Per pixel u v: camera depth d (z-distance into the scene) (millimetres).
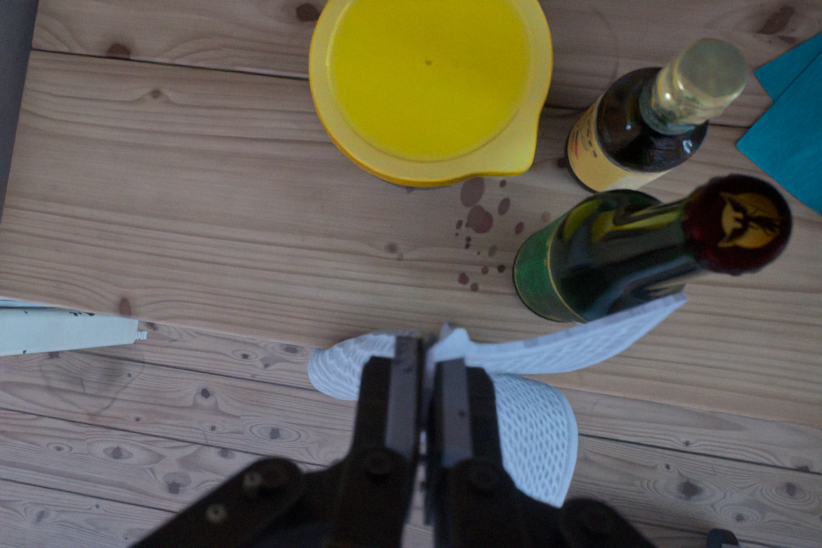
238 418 1303
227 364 1311
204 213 445
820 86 406
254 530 105
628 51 422
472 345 158
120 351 1336
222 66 451
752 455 1199
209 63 452
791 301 403
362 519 108
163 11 457
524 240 422
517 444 245
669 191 414
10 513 1340
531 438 267
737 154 411
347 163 437
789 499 1188
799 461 1190
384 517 109
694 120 291
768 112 409
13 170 462
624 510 1216
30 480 1340
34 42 466
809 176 404
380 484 114
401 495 112
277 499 111
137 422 1324
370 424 133
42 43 465
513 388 291
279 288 437
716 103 276
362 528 107
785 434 1195
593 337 185
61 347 686
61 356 1349
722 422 1208
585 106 424
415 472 127
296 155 441
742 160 411
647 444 1219
